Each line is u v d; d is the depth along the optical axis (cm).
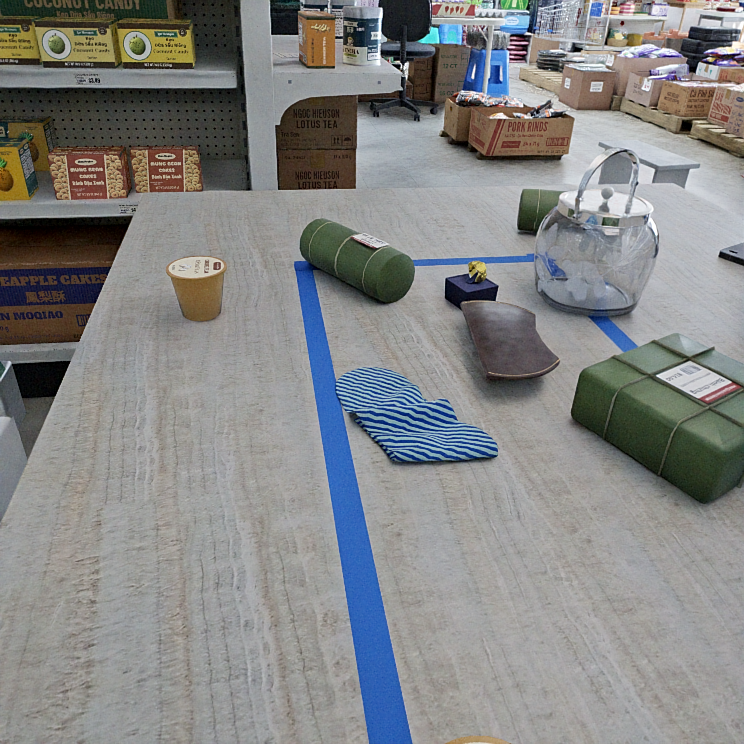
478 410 65.5
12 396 69.7
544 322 82.1
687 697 40.2
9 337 183.6
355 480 56.1
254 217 112.1
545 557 49.4
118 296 84.8
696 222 116.7
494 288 83.9
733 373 61.6
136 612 44.2
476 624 44.2
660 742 37.8
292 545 49.7
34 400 193.7
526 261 98.9
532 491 55.6
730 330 81.8
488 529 51.7
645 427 57.0
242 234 105.1
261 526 51.3
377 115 559.3
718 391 58.6
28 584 45.9
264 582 46.7
